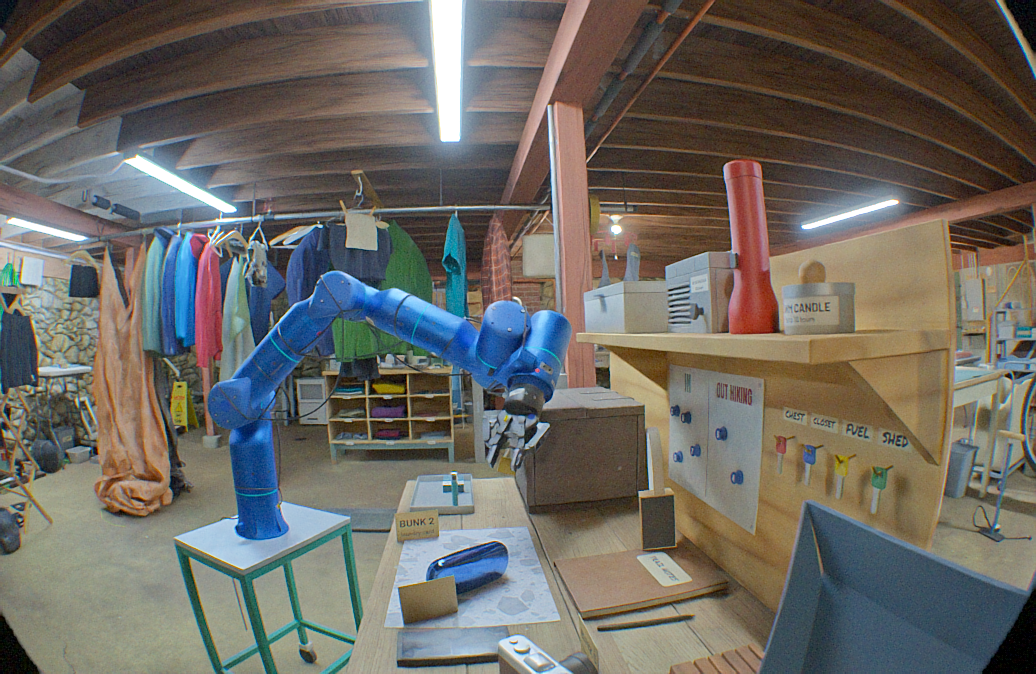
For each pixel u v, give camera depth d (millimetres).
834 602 260
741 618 596
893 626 192
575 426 1095
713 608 641
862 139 2191
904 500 377
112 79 1440
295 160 2700
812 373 564
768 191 3410
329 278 1129
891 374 326
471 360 1179
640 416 1111
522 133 2417
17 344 1903
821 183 3027
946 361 334
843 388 501
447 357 1187
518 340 1093
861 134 2191
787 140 2569
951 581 140
